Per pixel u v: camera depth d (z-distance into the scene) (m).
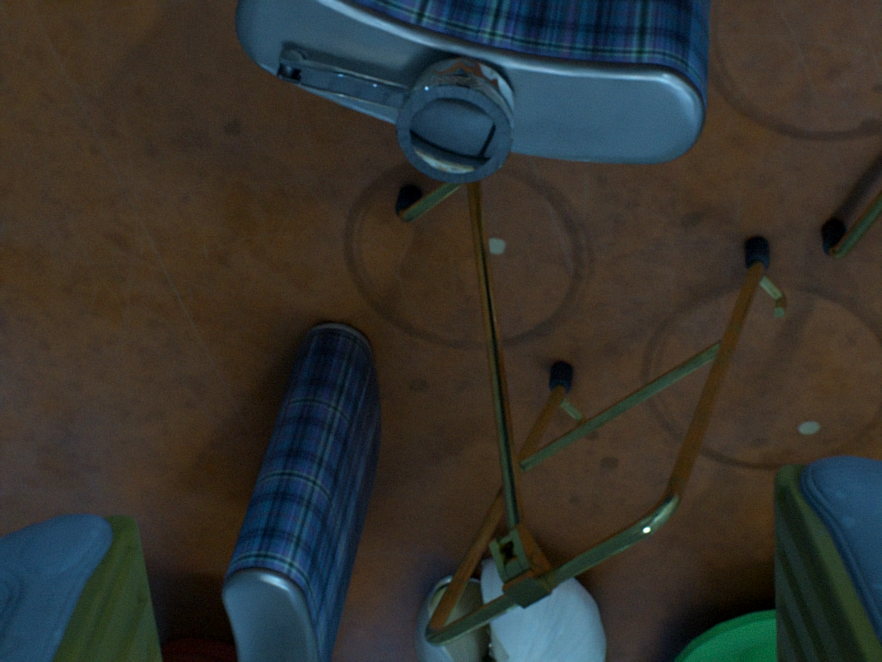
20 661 0.129
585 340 0.479
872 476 0.143
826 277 0.452
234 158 0.457
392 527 0.540
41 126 0.460
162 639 0.595
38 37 0.442
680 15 0.323
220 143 0.455
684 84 0.307
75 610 0.137
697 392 0.485
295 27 0.311
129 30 0.436
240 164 0.458
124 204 0.473
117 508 0.555
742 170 0.435
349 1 0.308
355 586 0.561
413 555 0.547
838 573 0.131
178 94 0.447
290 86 0.440
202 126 0.452
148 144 0.459
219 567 0.566
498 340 0.395
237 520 0.549
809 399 0.480
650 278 0.462
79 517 0.149
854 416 0.482
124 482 0.546
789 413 0.485
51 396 0.526
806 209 0.440
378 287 0.478
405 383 0.500
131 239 0.481
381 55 0.312
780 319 0.464
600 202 0.448
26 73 0.450
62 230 0.483
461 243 0.464
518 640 0.511
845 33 0.406
